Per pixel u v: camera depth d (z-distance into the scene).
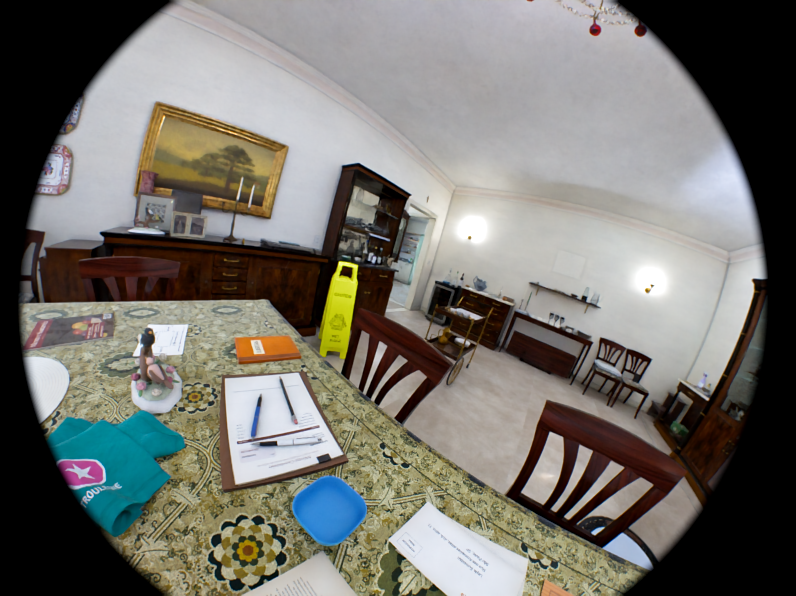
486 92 1.488
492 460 1.245
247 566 0.142
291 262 1.980
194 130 1.168
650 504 0.249
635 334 2.411
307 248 2.065
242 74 1.205
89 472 0.107
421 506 0.305
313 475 0.320
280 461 0.310
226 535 0.167
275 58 1.297
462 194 4.362
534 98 1.323
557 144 1.796
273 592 0.120
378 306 3.218
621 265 2.557
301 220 2.335
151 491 0.156
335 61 1.445
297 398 0.484
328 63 1.477
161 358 0.367
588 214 2.840
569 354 3.012
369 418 0.510
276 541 0.189
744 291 0.997
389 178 3.064
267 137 1.633
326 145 2.163
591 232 2.849
